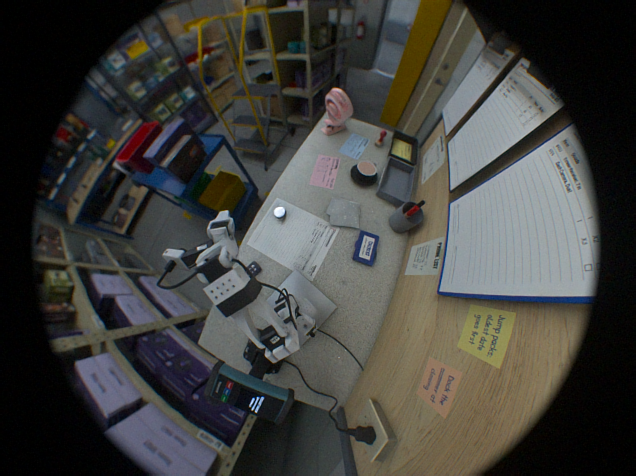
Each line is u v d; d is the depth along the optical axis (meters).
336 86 1.887
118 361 0.323
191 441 0.252
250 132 1.886
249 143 1.513
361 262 0.471
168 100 1.172
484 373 0.104
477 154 0.211
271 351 0.189
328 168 0.576
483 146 0.195
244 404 0.200
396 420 0.176
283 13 0.691
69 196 0.681
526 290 0.088
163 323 0.737
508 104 0.124
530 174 0.101
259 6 0.429
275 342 0.189
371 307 0.442
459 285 0.190
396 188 0.549
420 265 0.364
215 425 0.386
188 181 0.698
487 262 0.153
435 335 0.218
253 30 0.839
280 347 0.188
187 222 1.515
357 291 0.456
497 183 0.158
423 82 1.147
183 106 1.402
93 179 0.752
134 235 1.482
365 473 0.131
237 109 2.097
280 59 1.089
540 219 0.086
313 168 0.576
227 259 0.166
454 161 0.290
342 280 0.465
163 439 0.202
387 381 0.266
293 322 0.235
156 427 0.224
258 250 0.490
